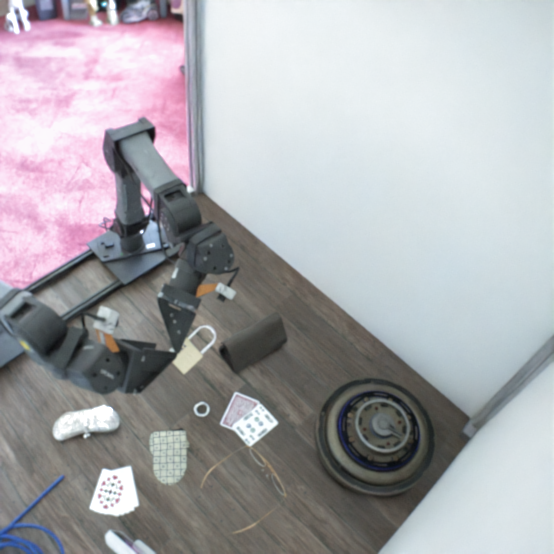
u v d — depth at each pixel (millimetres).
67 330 742
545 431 543
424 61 796
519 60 680
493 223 873
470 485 711
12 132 2814
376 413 1113
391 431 1086
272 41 1014
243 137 1270
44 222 2435
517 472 519
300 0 903
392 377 1261
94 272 1357
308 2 893
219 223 1505
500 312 969
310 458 1120
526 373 969
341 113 992
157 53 3441
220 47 1140
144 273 1345
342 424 1105
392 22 796
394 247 1093
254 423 1155
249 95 1163
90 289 1323
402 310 1188
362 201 1088
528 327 936
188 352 938
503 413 992
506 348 1007
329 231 1228
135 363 810
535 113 707
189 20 1116
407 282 1123
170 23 3723
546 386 760
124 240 1329
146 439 1107
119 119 2959
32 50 3363
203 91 1283
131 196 1164
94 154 2757
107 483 1038
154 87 3186
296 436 1148
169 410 1153
